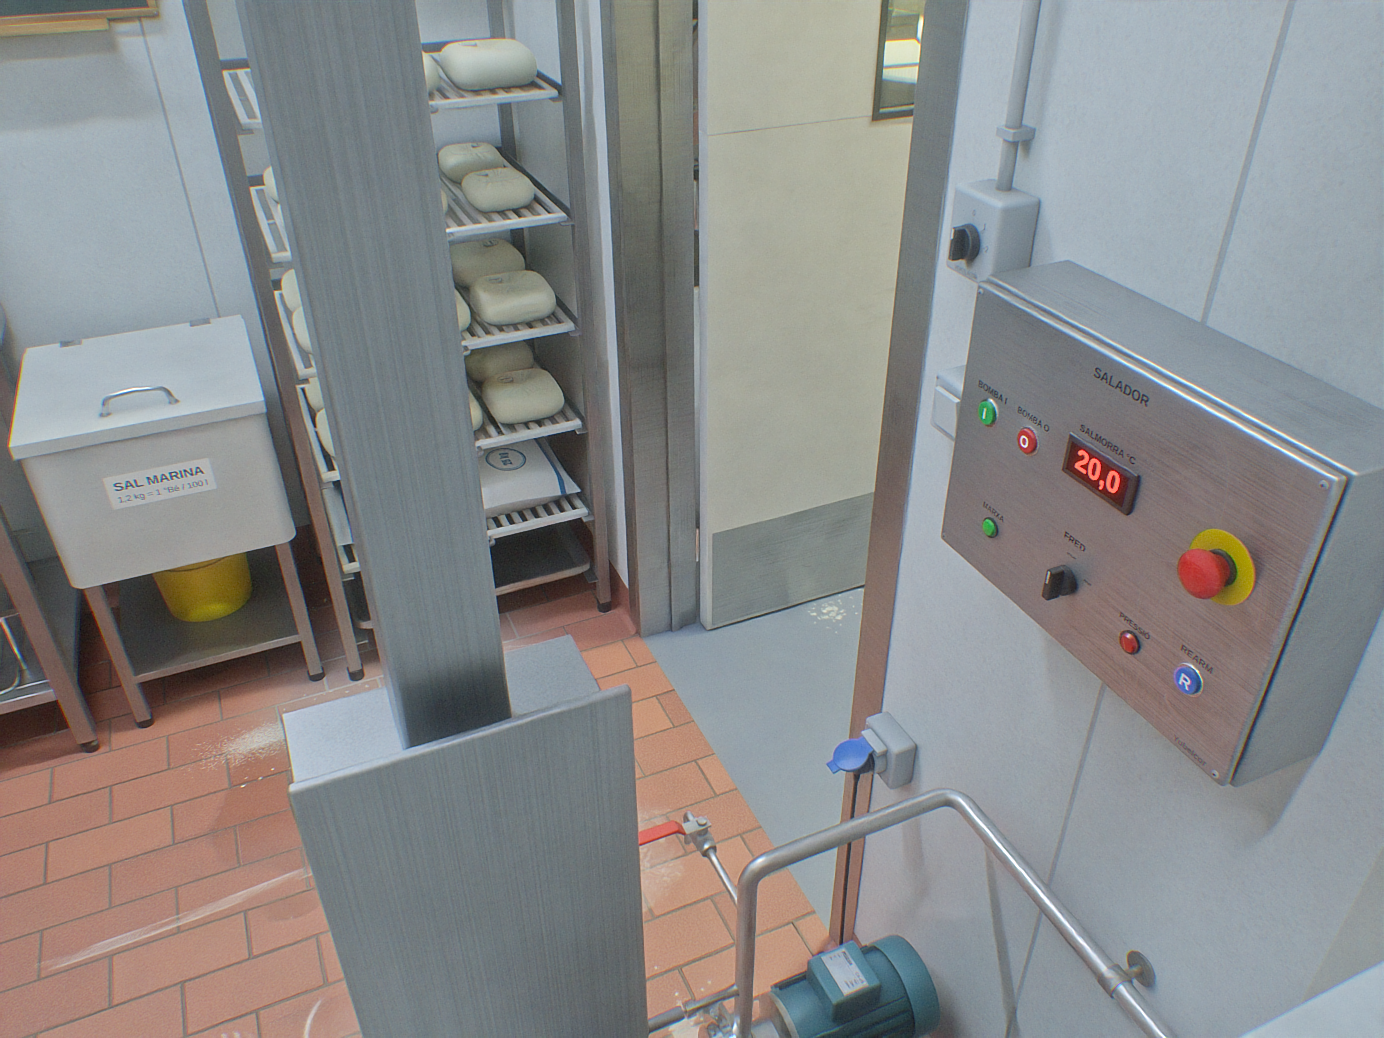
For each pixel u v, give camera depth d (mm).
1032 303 966
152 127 2401
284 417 2792
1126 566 917
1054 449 967
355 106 341
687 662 2703
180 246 2548
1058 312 941
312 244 357
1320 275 812
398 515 422
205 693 2620
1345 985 626
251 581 2704
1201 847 1072
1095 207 1003
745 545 2694
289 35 324
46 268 2457
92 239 2465
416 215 366
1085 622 983
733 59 2045
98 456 2146
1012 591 1074
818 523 2759
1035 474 999
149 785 2376
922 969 1581
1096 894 1249
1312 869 950
